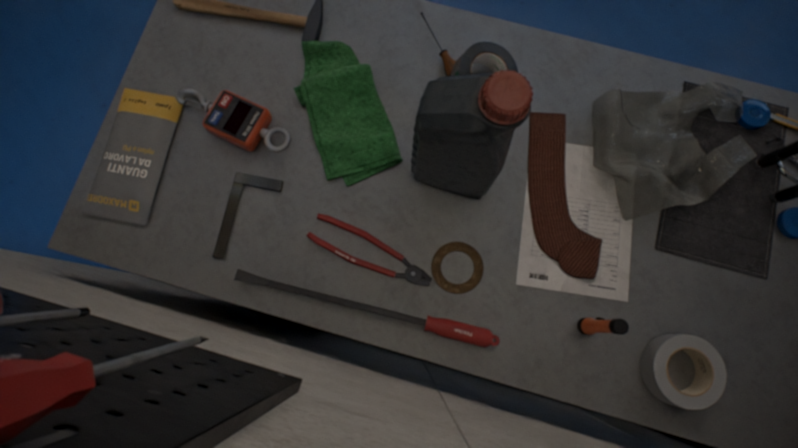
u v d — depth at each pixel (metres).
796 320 0.894
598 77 1.001
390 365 1.146
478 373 0.877
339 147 0.952
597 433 0.989
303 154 0.968
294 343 1.006
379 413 0.534
